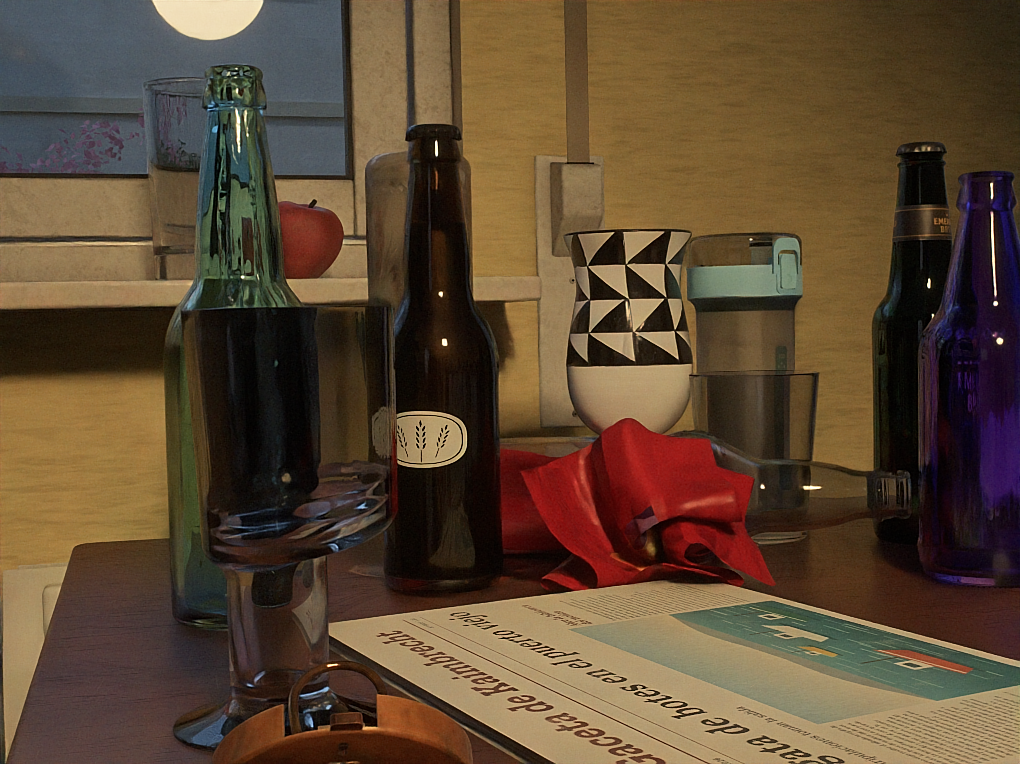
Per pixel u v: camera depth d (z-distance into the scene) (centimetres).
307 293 103.6
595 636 55.4
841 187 129.5
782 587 68.2
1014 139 134.1
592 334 86.8
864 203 130.2
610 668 50.3
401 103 122.2
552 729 43.2
